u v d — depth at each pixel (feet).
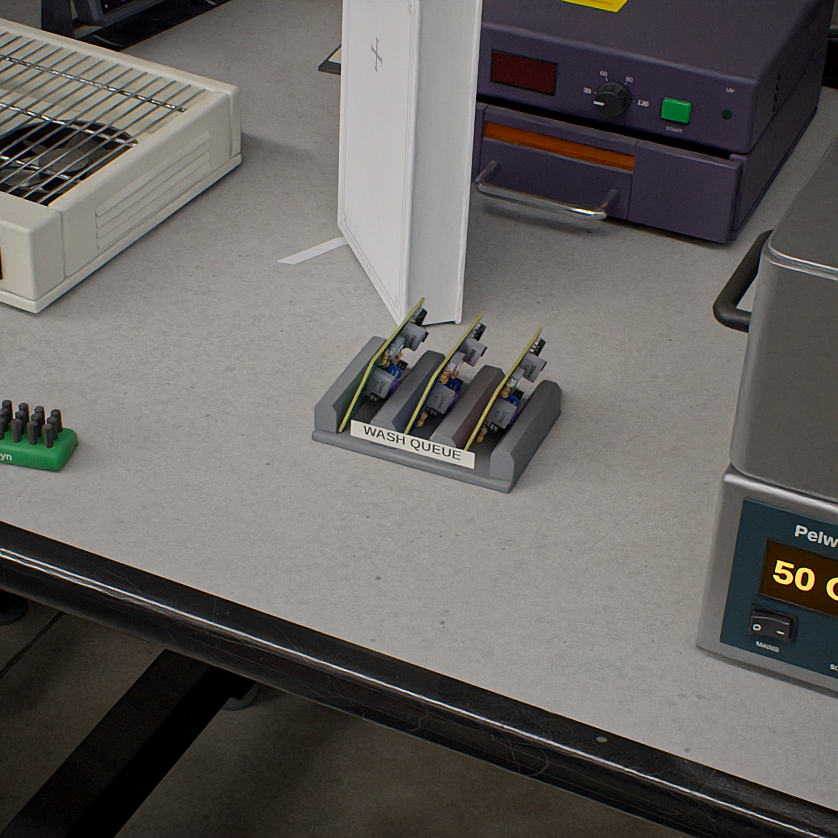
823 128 4.803
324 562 3.441
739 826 3.041
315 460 3.670
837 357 2.882
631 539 3.528
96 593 3.387
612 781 3.104
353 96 4.079
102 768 6.084
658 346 4.020
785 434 2.984
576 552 3.492
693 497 3.632
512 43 4.276
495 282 4.186
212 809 6.473
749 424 3.002
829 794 3.057
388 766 6.659
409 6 3.663
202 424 3.743
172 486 3.591
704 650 3.305
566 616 3.357
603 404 3.852
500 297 4.140
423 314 3.749
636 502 3.613
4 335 3.950
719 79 4.137
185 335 3.978
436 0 3.635
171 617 3.341
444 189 3.864
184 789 6.537
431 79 3.722
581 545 3.508
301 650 3.271
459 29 3.682
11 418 3.644
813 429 2.960
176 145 4.235
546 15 4.312
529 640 3.306
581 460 3.706
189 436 3.712
